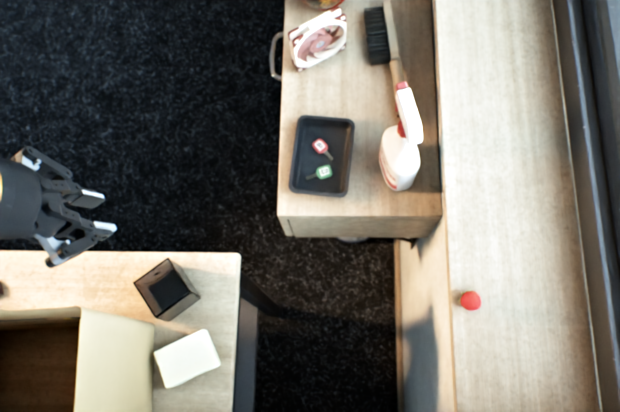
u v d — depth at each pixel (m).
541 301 0.875
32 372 1.007
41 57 2.209
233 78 2.125
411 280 1.529
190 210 1.985
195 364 0.963
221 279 1.033
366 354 1.804
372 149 1.108
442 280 1.063
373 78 1.152
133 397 0.892
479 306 0.852
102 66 2.179
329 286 1.875
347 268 1.888
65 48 2.214
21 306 1.044
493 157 0.948
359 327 1.830
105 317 0.801
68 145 2.090
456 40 1.017
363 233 1.212
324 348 1.818
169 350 0.973
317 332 1.834
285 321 1.851
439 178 1.082
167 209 1.992
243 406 1.480
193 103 2.106
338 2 1.162
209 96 2.110
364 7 1.202
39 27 2.250
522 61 0.996
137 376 0.915
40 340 1.023
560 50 0.986
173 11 2.230
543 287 0.881
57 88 2.164
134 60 2.177
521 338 0.862
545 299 0.876
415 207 1.068
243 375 1.502
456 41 1.016
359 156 1.106
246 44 2.164
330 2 1.147
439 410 1.090
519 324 0.868
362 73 1.157
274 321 1.854
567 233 0.903
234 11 2.210
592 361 0.845
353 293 1.863
